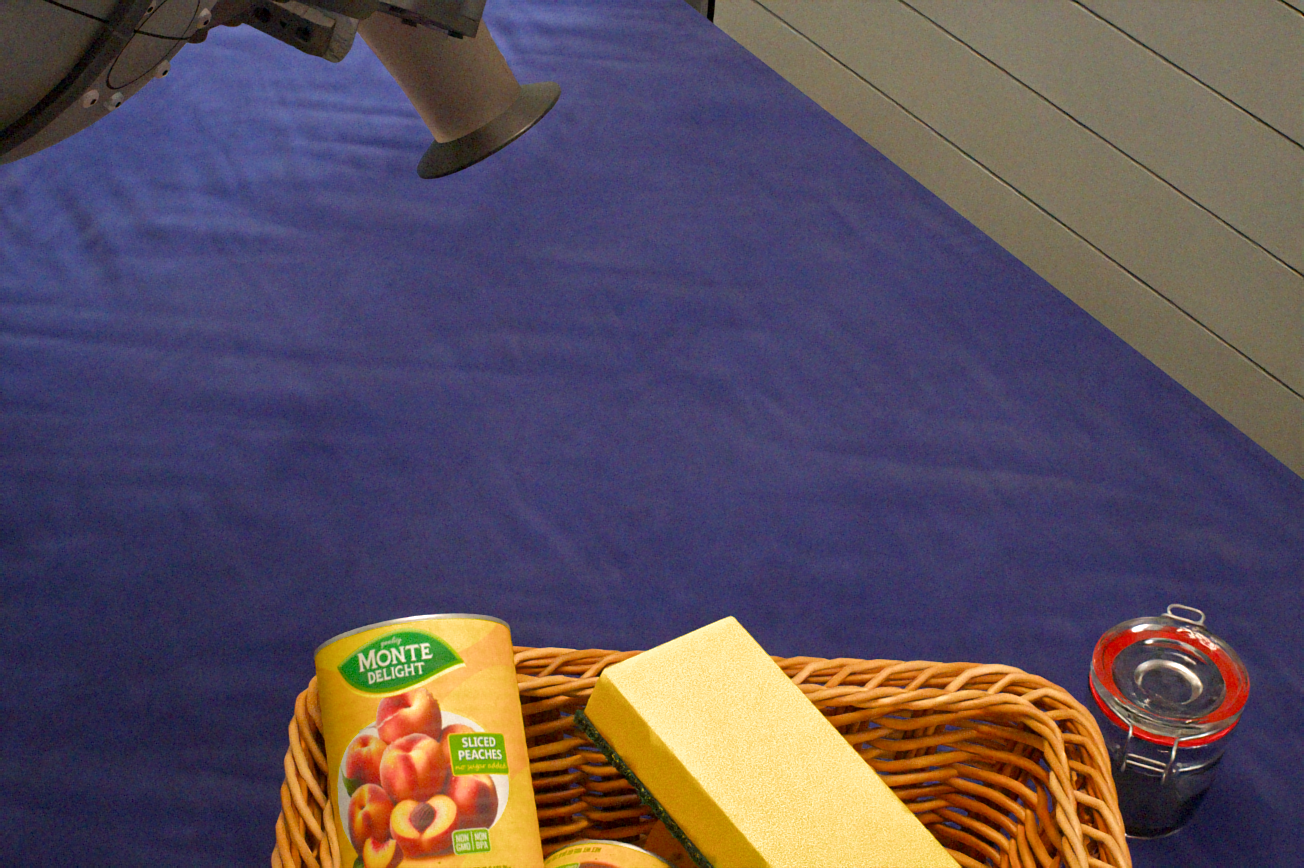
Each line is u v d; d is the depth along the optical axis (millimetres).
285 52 1536
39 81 493
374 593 1171
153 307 1329
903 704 1001
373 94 1506
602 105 1514
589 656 1005
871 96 1617
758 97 1533
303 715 968
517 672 1004
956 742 1024
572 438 1269
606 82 1535
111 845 1043
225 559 1182
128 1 488
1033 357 1348
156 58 529
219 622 1150
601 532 1215
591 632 1161
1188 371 1457
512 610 1169
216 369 1292
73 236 1374
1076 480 1270
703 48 1574
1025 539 1233
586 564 1197
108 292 1337
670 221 1424
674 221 1424
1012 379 1332
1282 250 1362
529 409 1285
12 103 495
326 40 885
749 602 1184
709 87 1538
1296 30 1300
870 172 1477
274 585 1171
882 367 1332
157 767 1079
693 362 1324
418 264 1375
